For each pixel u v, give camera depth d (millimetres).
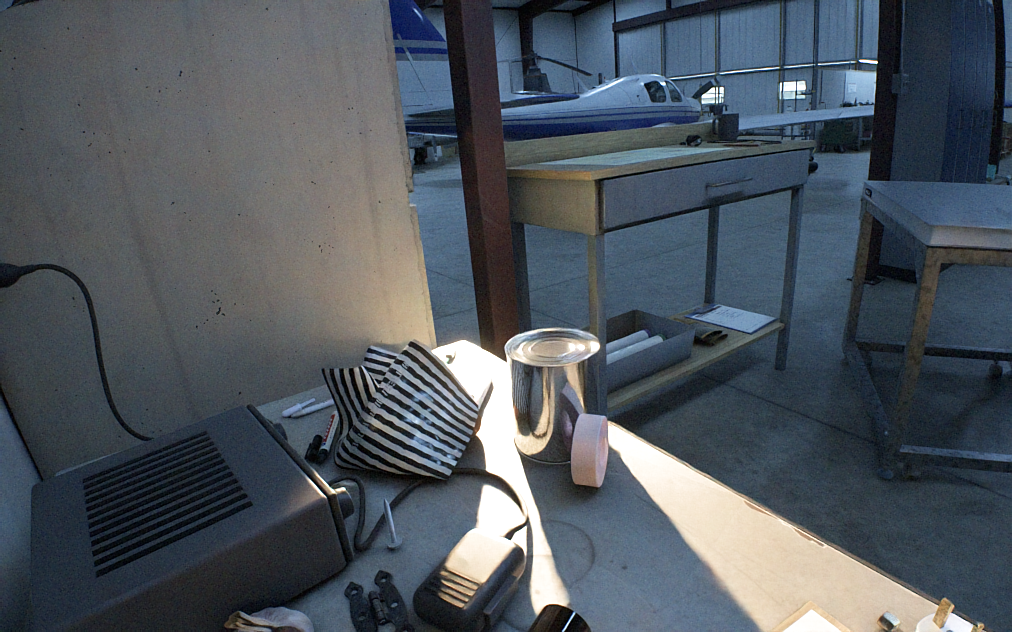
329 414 710
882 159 2913
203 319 726
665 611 380
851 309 2138
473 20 1342
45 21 526
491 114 1445
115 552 358
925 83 2727
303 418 706
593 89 7772
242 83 673
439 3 22262
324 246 795
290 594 405
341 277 822
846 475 1564
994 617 1010
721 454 1741
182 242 686
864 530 1345
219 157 683
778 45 18383
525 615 390
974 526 1282
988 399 1834
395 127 806
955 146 2876
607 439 541
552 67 26526
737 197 1702
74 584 328
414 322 914
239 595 376
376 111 783
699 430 1885
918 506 1393
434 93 5496
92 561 350
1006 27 12118
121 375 683
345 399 642
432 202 8646
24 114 544
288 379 818
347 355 862
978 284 2990
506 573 399
